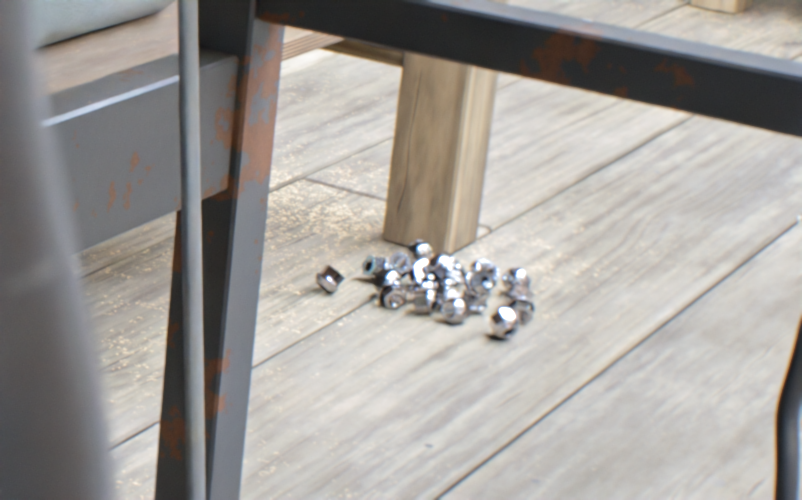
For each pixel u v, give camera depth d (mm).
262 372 1662
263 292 1830
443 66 1888
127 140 1061
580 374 1691
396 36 1079
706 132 2382
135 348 1696
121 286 1827
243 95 1141
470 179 1935
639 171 2226
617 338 1769
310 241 1963
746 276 1931
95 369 107
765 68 968
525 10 1056
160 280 1846
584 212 2085
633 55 1003
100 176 1048
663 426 1601
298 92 2455
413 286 1818
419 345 1732
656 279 1912
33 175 99
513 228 2028
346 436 1556
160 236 1954
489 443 1557
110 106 1040
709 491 1498
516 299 1786
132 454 1508
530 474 1509
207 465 1218
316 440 1547
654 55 996
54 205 101
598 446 1561
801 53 2775
